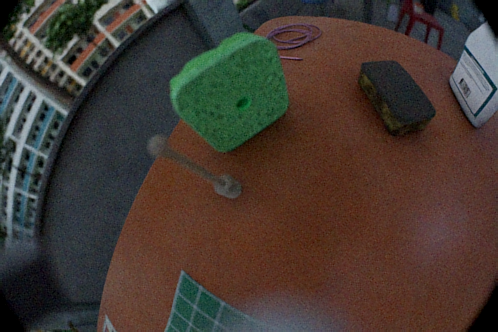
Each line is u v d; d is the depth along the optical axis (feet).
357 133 0.491
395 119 0.381
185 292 0.472
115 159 2.684
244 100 0.514
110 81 2.056
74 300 1.709
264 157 0.585
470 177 0.217
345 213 0.418
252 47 0.345
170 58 2.857
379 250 0.333
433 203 0.294
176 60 2.996
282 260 0.430
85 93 1.610
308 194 0.482
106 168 2.553
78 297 1.865
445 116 0.339
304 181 0.502
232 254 0.488
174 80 0.379
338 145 0.503
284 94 0.533
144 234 0.645
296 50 0.768
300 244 0.432
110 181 2.697
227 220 0.541
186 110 0.405
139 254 0.613
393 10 3.106
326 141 0.524
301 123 0.584
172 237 0.588
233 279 0.451
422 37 2.776
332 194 0.455
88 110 1.905
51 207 1.545
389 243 0.327
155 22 2.153
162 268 0.547
